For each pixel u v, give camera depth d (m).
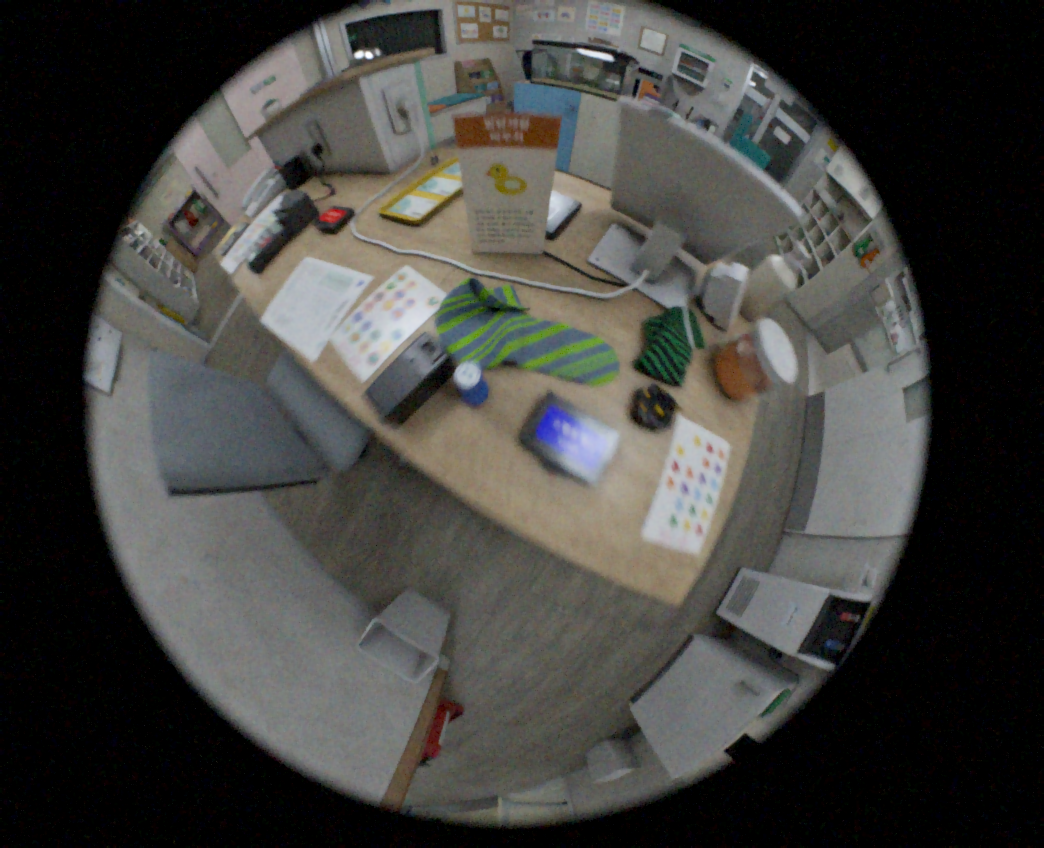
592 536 0.242
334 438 0.548
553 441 0.249
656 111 0.093
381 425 0.271
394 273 0.321
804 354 1.128
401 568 0.878
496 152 0.176
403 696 0.438
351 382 0.283
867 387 0.414
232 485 0.240
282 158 0.389
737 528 0.880
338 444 0.547
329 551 0.880
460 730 0.597
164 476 0.107
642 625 0.791
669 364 0.266
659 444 0.264
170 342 0.699
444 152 0.421
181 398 0.207
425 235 0.339
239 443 0.299
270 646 0.291
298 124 0.242
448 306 0.277
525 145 0.167
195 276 1.511
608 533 0.242
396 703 0.390
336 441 0.547
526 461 0.262
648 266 0.288
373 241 0.334
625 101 0.099
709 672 0.436
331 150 0.351
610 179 1.262
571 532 0.244
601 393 0.278
